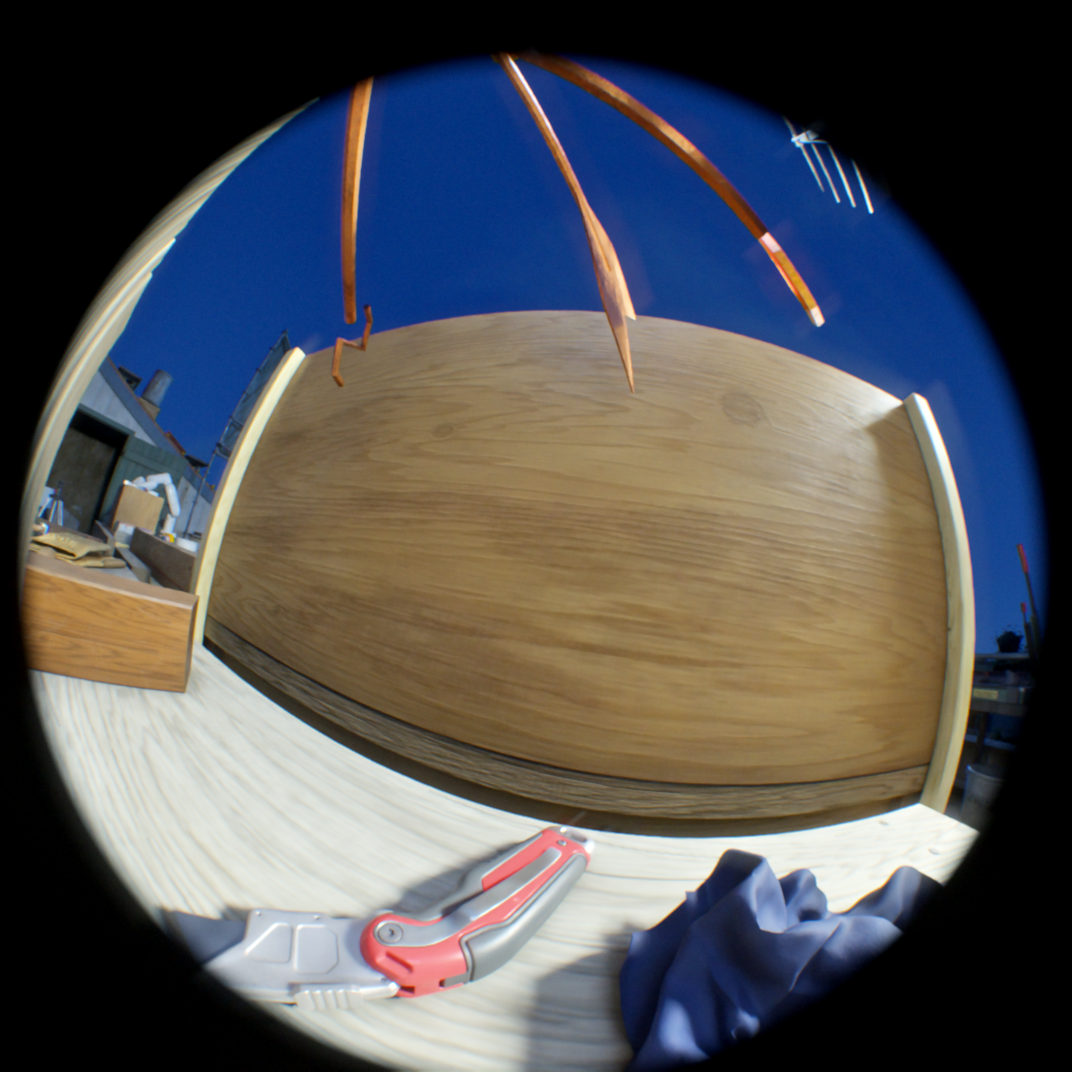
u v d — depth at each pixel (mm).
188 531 2728
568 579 256
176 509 1301
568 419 287
